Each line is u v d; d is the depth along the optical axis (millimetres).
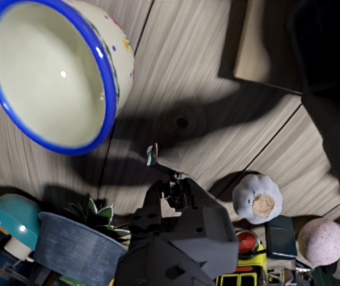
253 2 105
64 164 273
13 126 257
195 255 104
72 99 170
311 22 89
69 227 210
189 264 93
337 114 78
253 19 111
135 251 94
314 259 181
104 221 268
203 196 158
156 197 165
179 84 166
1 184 407
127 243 379
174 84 167
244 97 159
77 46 156
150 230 116
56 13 121
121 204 294
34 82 147
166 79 166
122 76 112
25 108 138
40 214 232
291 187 200
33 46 134
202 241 100
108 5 140
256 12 108
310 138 163
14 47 117
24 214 307
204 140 192
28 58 135
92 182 280
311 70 104
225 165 204
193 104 174
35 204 344
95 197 303
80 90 174
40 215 236
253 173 201
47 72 156
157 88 173
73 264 191
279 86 131
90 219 267
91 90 175
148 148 186
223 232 111
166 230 116
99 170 259
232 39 136
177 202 180
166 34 145
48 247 197
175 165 195
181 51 150
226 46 140
